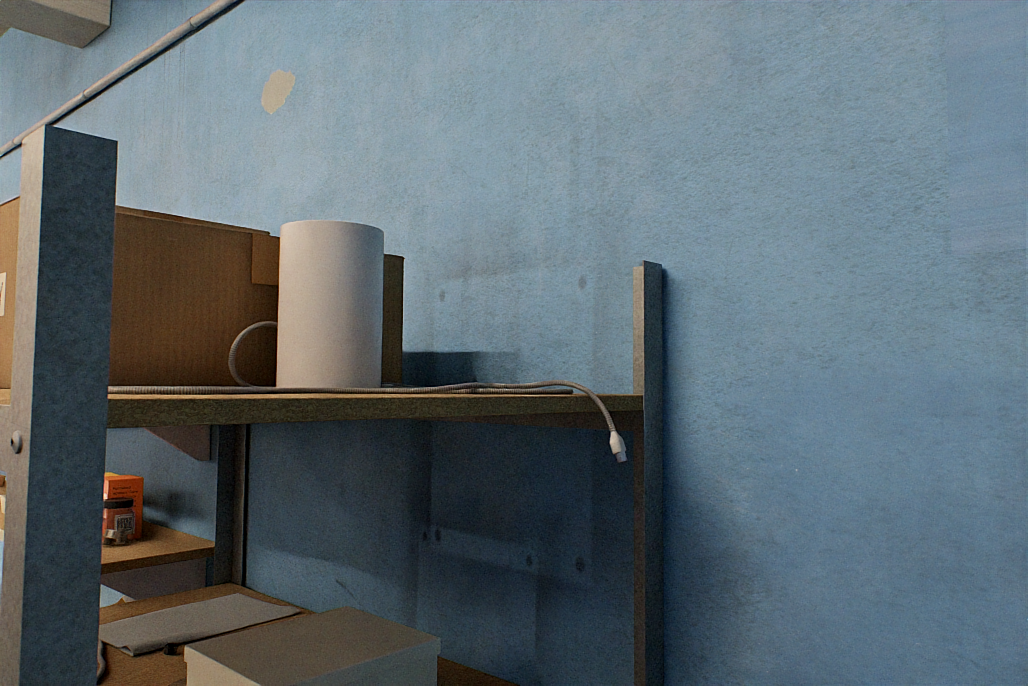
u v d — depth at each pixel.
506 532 0.971
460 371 1.041
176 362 0.725
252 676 0.710
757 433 0.756
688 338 0.812
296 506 1.290
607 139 0.896
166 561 1.356
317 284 0.709
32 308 0.392
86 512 0.402
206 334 0.747
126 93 1.877
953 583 0.636
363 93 1.222
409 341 1.116
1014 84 0.624
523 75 0.991
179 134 1.666
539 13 0.978
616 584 0.857
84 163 0.407
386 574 1.124
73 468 0.398
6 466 0.416
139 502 1.494
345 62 1.260
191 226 0.741
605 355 0.882
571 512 0.904
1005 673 0.608
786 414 0.737
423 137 1.118
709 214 0.803
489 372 1.005
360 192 1.214
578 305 0.912
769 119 0.764
